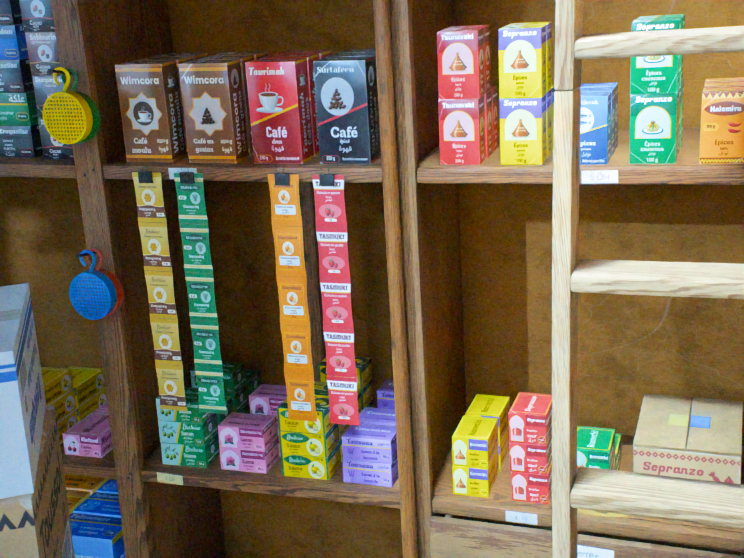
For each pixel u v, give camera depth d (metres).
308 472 1.865
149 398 1.993
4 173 1.860
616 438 1.833
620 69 1.786
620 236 1.860
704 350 1.869
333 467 1.874
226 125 1.732
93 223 1.828
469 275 1.967
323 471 1.854
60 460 1.934
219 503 2.280
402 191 1.636
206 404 1.849
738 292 1.210
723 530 1.645
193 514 2.173
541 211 1.892
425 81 1.705
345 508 2.191
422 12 1.675
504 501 1.753
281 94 1.688
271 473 1.894
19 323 1.676
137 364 1.949
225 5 1.976
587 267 1.292
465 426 1.792
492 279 1.955
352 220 2.012
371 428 1.846
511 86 1.570
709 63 1.742
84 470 1.983
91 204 1.819
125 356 1.884
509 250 1.930
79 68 1.755
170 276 1.803
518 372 1.989
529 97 1.567
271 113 1.702
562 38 1.228
